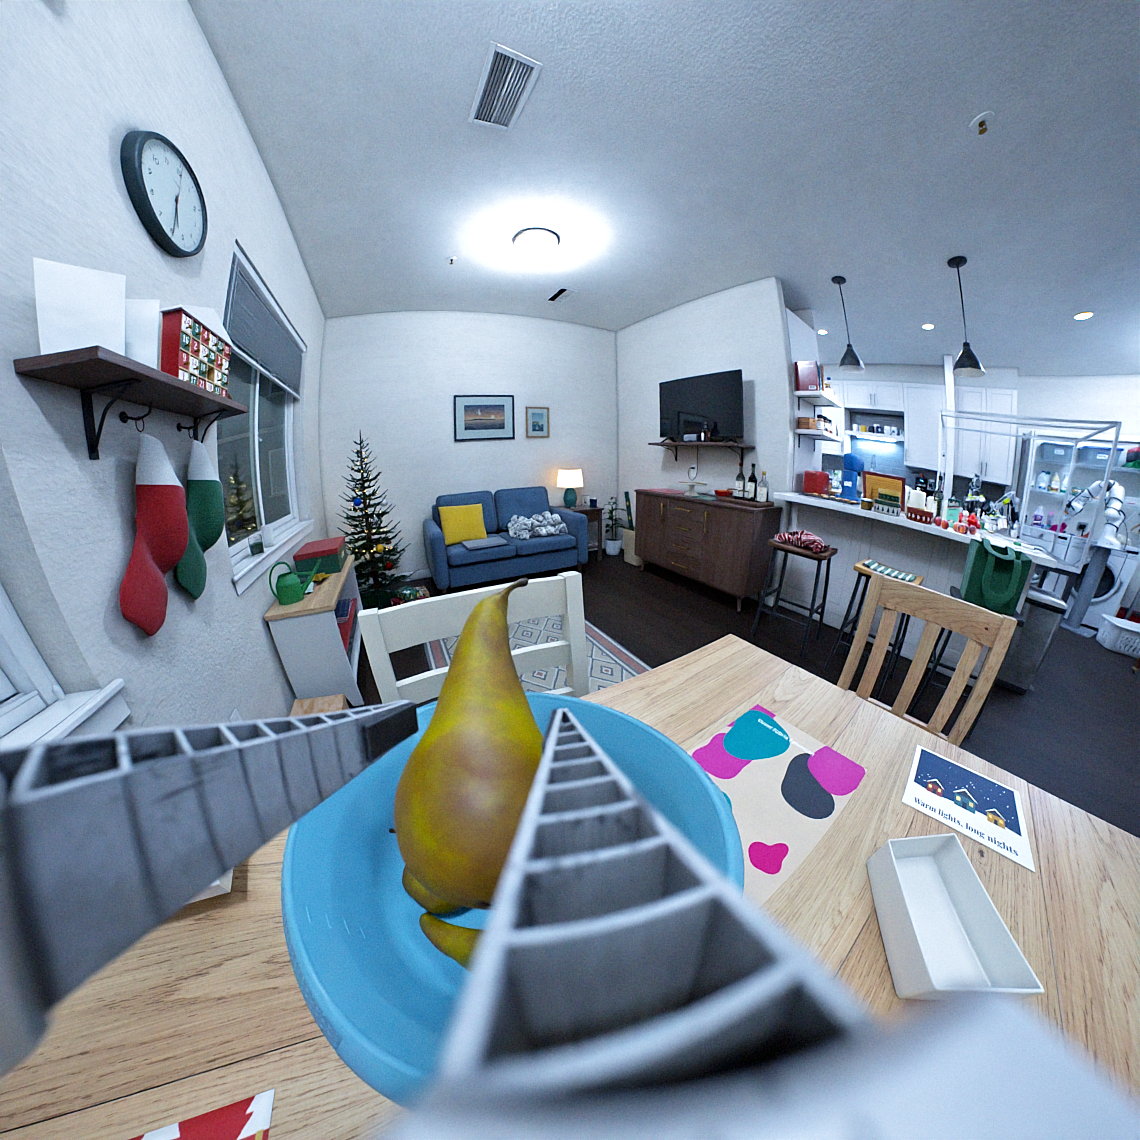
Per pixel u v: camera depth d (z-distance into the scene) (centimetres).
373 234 116.7
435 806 6.5
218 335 48.1
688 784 21.1
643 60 32.8
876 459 333.2
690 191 100.8
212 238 36.7
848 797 24.6
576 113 55.9
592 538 413.6
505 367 310.5
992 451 167.1
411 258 157.2
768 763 33.5
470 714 9.9
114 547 27.6
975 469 190.9
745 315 209.6
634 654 195.8
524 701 12.1
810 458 235.5
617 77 39.5
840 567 198.8
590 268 204.3
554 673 178.1
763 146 58.3
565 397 350.7
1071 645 90.3
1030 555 64.2
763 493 224.3
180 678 43.9
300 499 204.7
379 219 104.7
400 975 8.8
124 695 24.8
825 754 32.2
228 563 83.1
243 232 49.3
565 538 298.8
